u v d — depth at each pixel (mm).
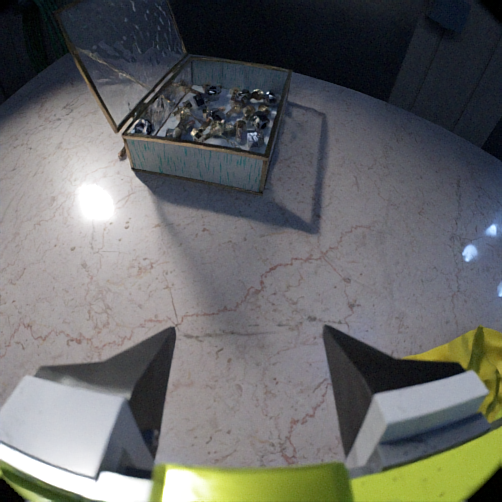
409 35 660
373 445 63
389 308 256
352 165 350
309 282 266
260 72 382
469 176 373
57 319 229
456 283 273
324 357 231
